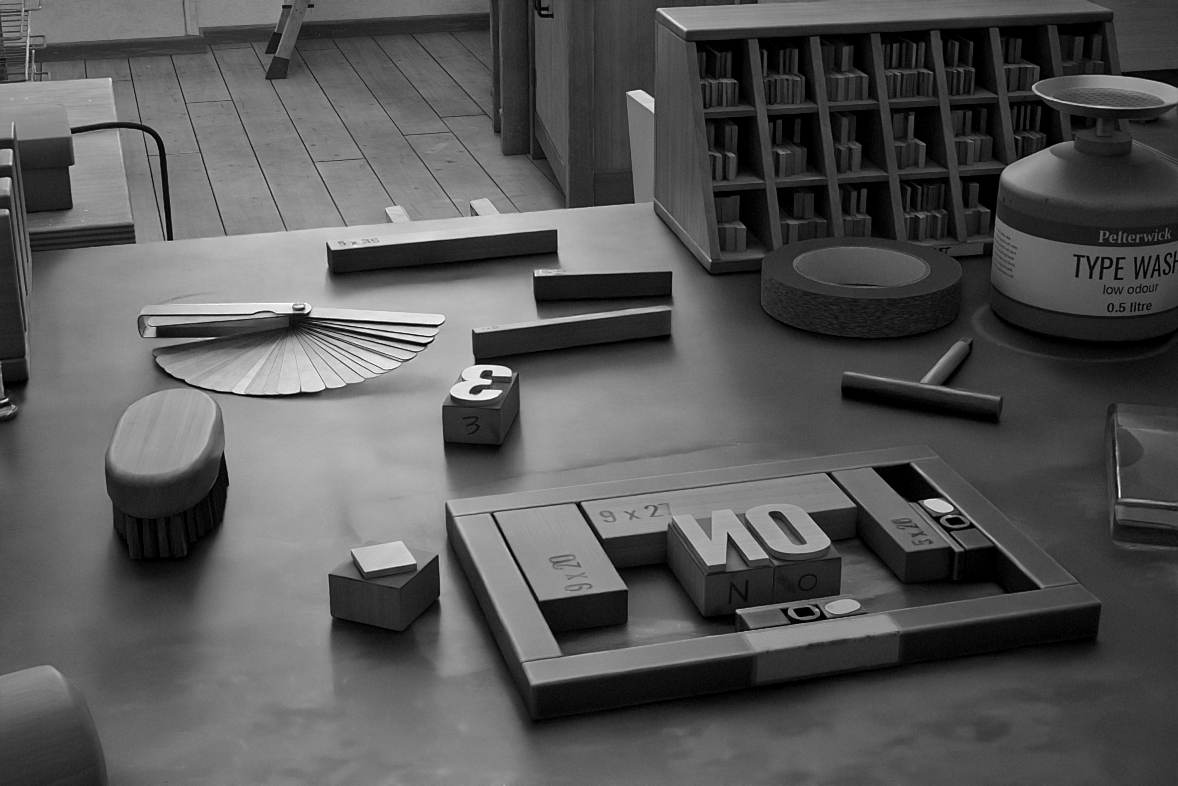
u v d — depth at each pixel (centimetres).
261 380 99.5
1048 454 90.8
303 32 646.5
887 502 82.0
